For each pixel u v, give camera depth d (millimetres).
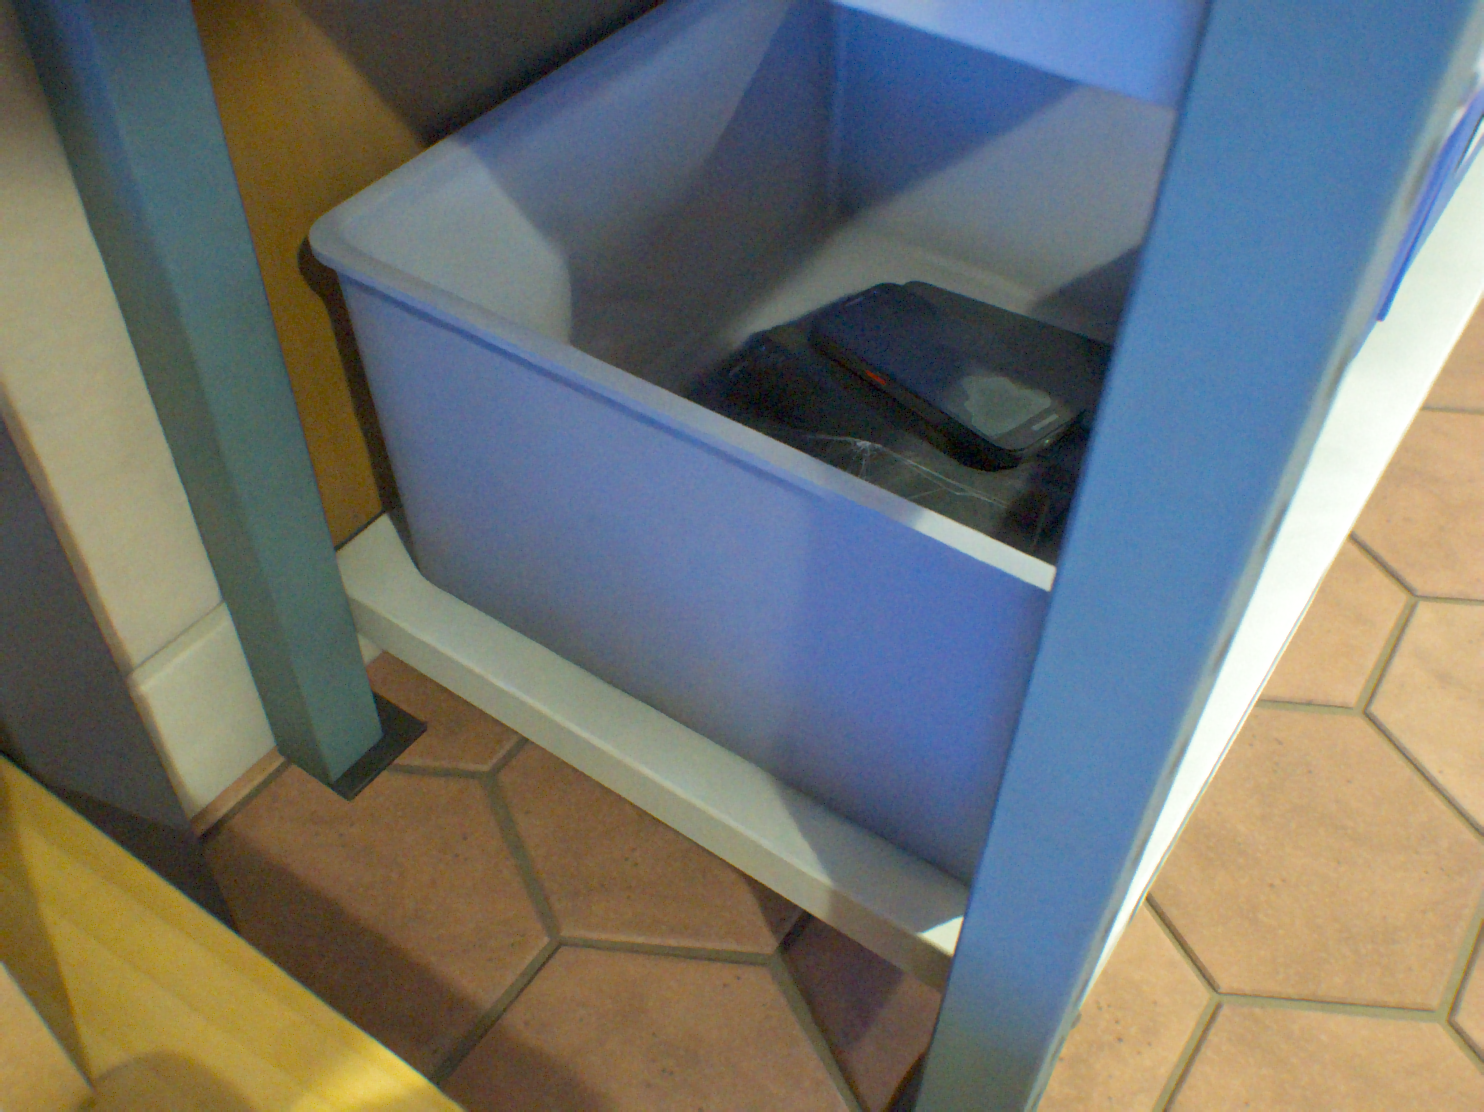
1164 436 257
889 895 501
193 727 607
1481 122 692
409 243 513
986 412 637
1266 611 597
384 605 590
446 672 585
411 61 526
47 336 480
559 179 572
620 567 498
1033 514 588
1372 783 659
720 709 521
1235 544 263
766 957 596
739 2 630
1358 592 742
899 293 700
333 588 583
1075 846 346
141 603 570
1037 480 622
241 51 462
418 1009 575
